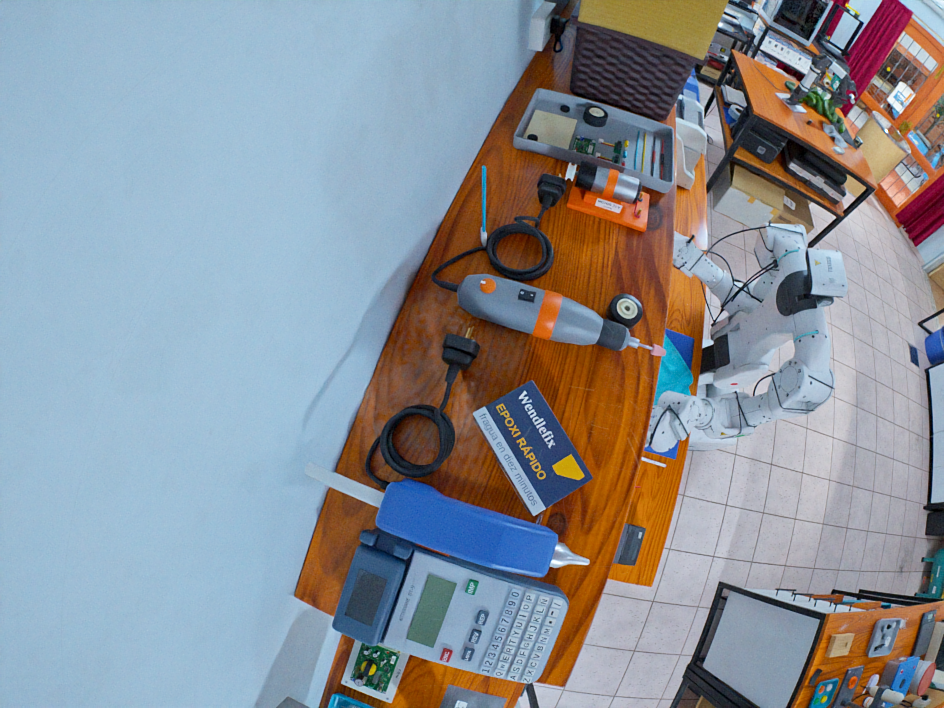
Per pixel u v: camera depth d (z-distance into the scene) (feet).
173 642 0.450
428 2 0.701
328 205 0.724
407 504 0.740
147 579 0.404
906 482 5.460
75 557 0.261
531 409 1.115
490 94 1.506
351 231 0.857
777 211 6.887
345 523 1.117
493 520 0.734
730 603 4.705
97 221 0.258
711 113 9.468
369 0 0.516
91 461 0.305
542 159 1.642
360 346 1.130
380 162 0.862
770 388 2.635
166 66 0.252
